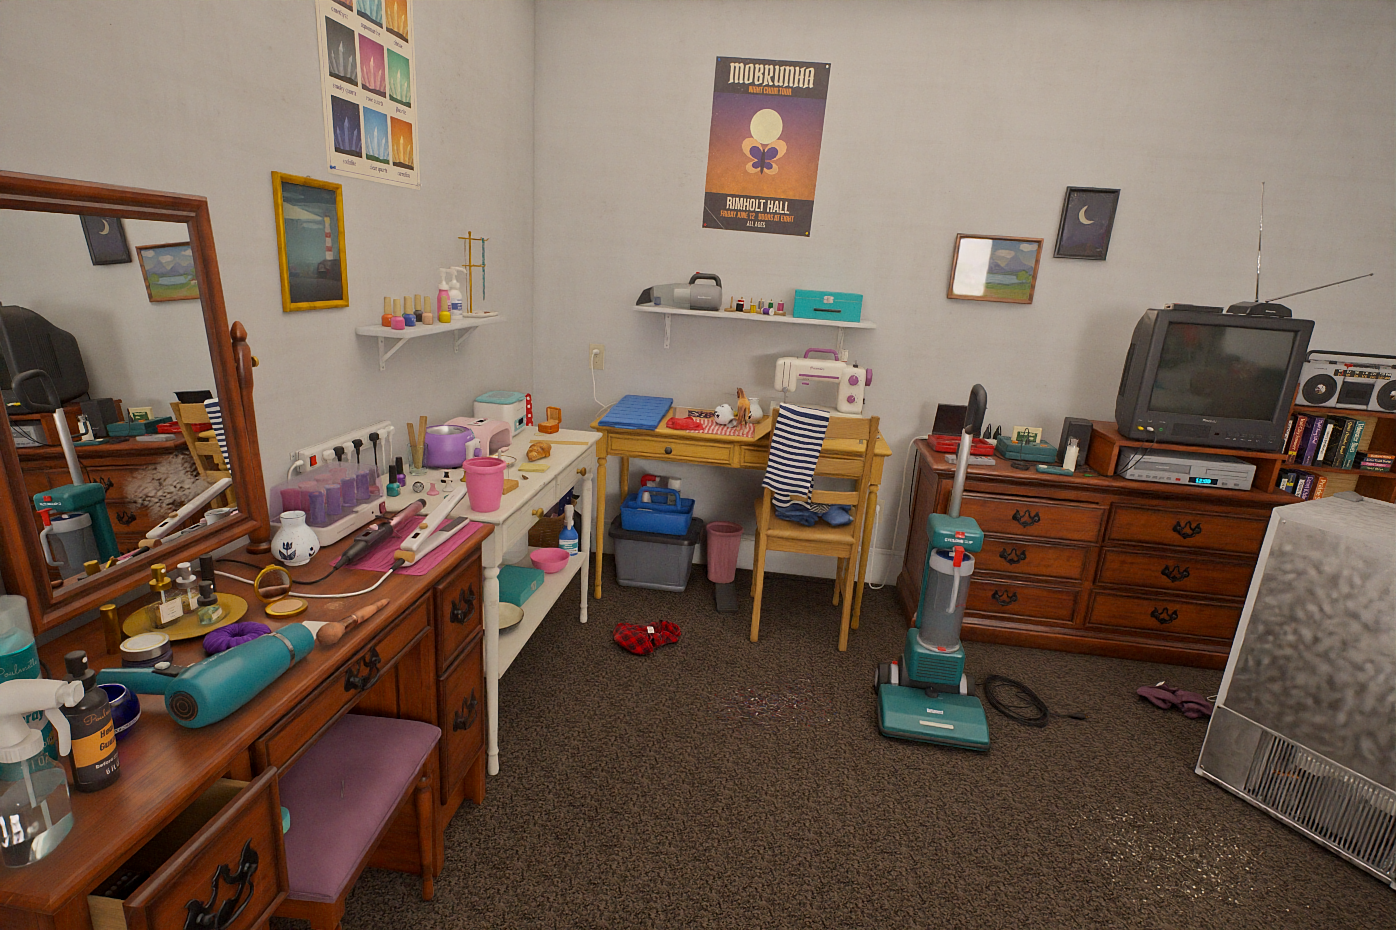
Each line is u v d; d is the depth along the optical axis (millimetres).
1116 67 2759
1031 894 1719
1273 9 2650
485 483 1755
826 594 3254
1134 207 2875
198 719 917
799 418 2495
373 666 1258
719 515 3433
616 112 3025
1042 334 3042
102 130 1191
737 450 2810
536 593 2404
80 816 789
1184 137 2791
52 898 693
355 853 1181
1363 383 2792
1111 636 2851
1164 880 1788
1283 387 2523
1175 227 2875
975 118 2864
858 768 2118
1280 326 2472
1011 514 2709
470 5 2409
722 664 2622
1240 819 2017
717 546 3239
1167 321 2513
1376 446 2932
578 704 2330
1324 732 1889
